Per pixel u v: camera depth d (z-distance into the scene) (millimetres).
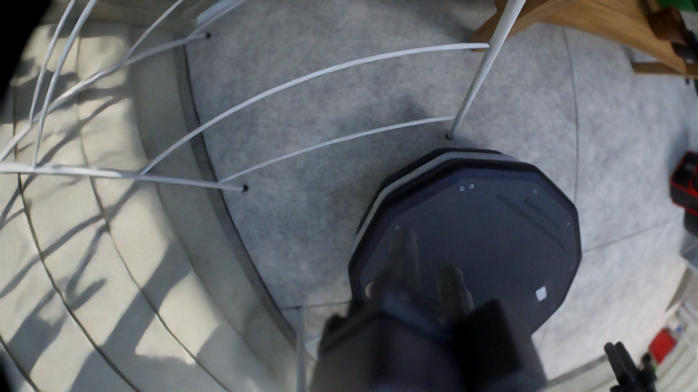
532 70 442
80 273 148
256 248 686
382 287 79
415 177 412
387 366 55
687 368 695
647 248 692
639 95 405
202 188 517
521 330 80
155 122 338
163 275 358
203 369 390
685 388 620
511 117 507
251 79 458
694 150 428
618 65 376
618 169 542
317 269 718
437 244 379
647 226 638
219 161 554
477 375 68
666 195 562
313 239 670
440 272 189
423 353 66
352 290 430
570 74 429
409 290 87
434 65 458
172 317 357
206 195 532
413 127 530
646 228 642
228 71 438
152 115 324
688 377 638
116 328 204
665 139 452
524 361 62
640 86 387
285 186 596
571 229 365
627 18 159
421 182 346
